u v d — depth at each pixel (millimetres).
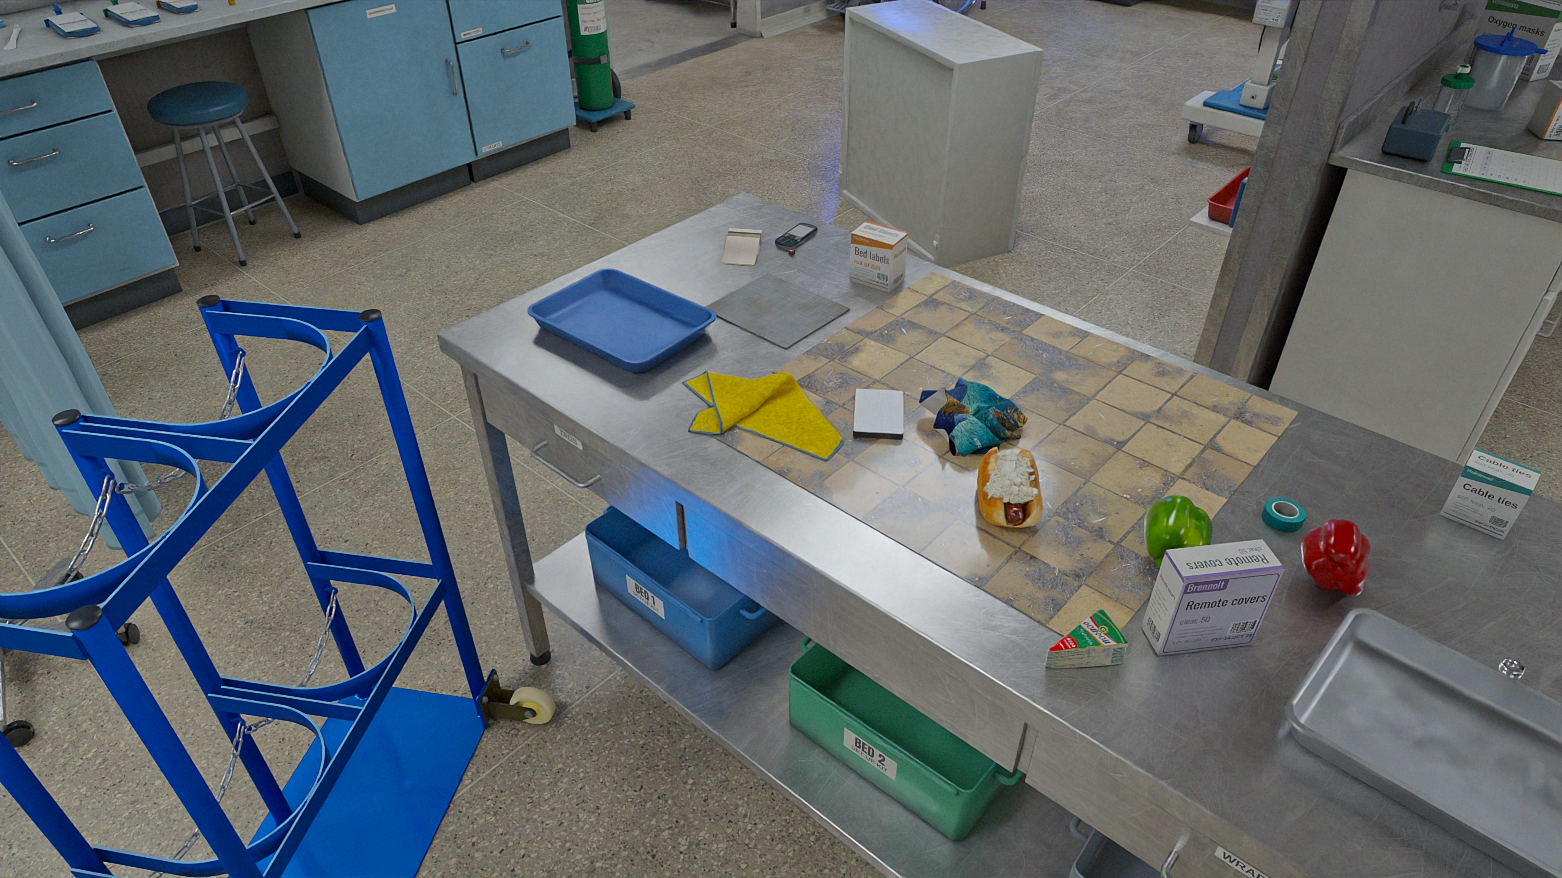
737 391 1624
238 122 3714
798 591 1408
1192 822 1059
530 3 4201
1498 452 2903
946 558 1328
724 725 1853
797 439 1528
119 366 3300
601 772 2085
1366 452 1502
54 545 2630
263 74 4044
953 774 1764
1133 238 3983
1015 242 3961
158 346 3395
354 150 3892
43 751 2130
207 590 2500
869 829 1687
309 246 3970
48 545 2630
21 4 3401
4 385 2169
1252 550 1153
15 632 1090
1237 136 4826
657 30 6254
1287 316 2847
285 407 1426
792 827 1985
